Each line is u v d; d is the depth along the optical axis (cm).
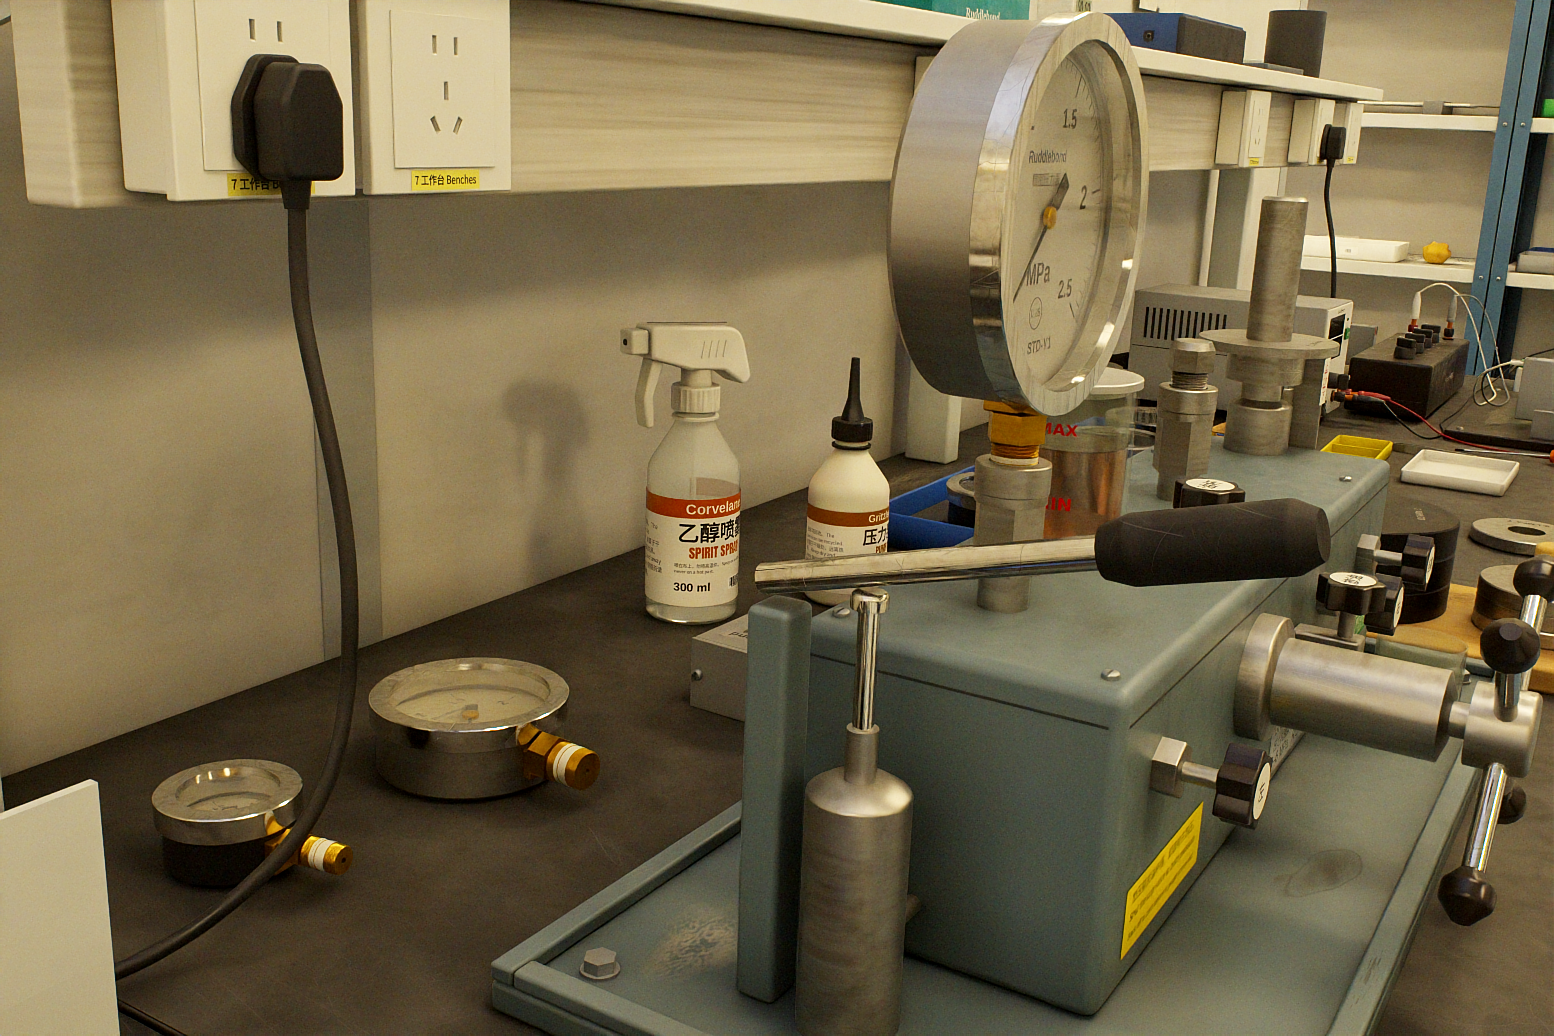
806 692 56.0
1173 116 159.2
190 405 84.5
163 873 68.9
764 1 83.3
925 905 60.6
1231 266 241.0
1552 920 69.4
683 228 121.8
